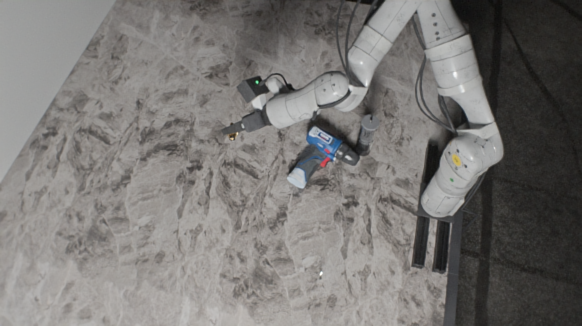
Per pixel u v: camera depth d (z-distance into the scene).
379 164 1.360
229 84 1.496
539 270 2.079
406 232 1.257
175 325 1.127
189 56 1.552
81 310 1.140
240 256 1.216
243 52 1.565
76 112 1.432
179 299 1.158
